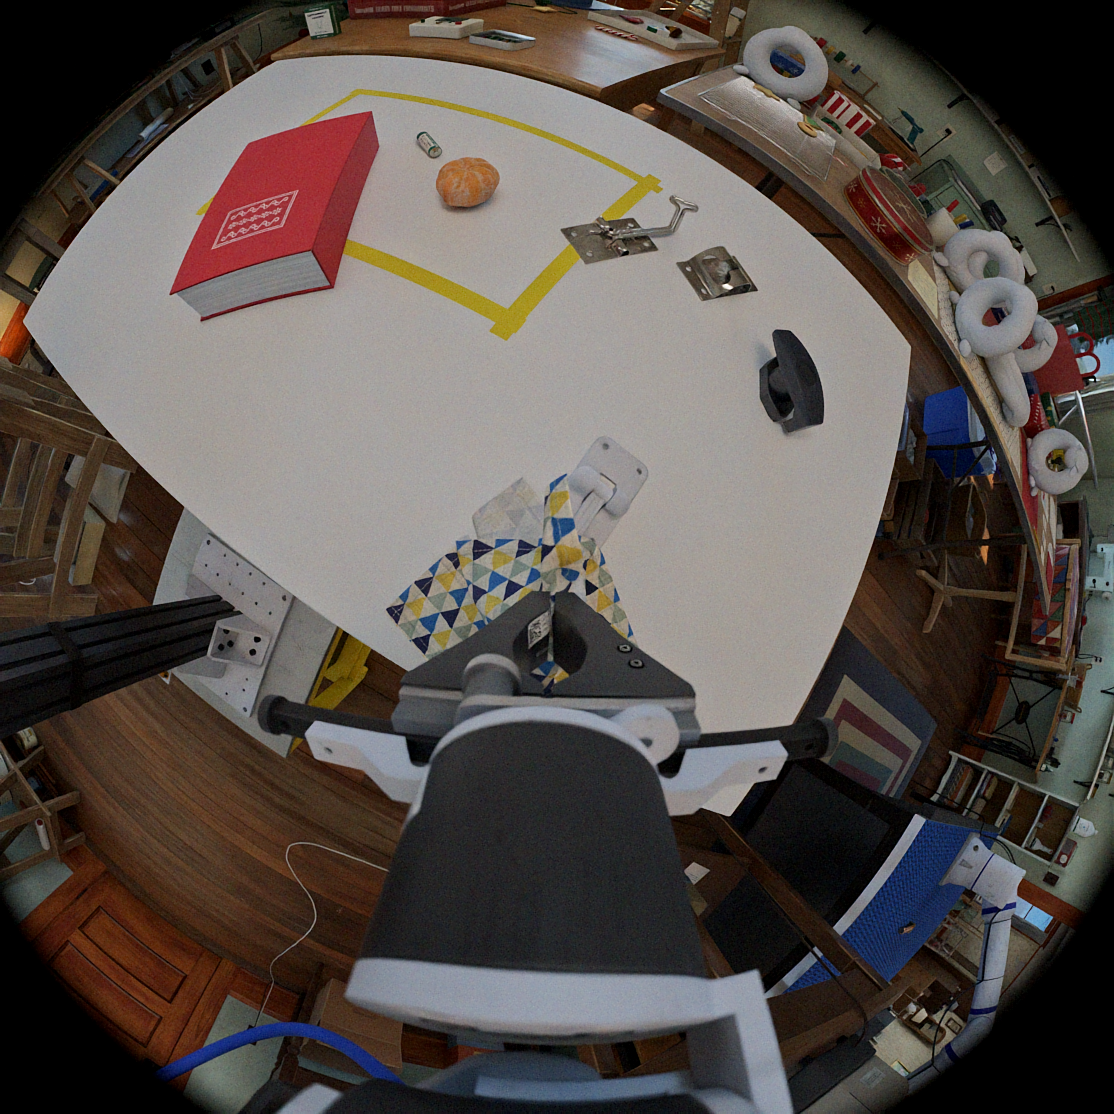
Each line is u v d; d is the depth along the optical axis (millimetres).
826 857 1000
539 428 270
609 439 274
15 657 95
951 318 371
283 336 234
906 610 1282
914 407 1271
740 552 300
